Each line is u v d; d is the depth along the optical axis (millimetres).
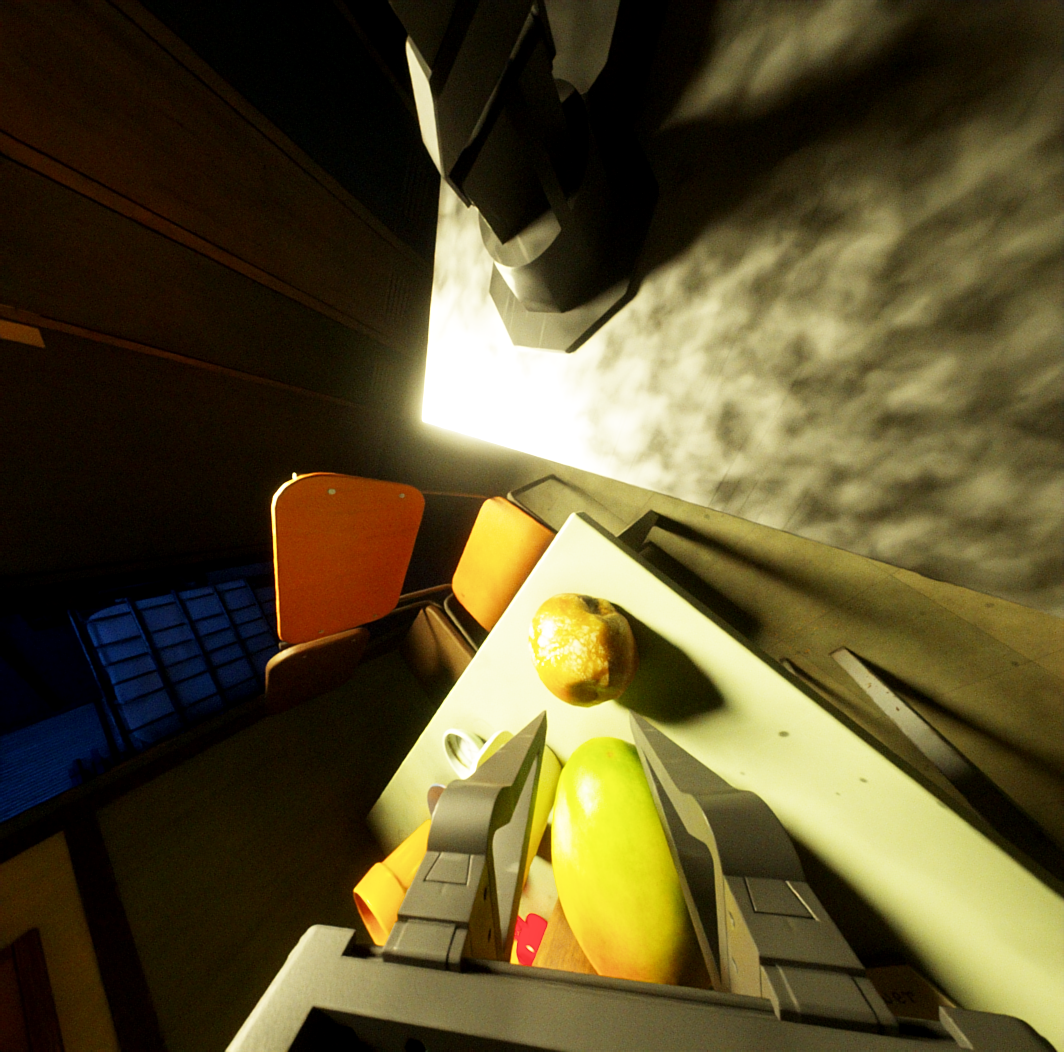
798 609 728
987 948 152
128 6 436
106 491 851
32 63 416
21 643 4769
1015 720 582
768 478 255
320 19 552
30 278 509
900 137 180
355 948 58
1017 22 154
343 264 798
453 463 1255
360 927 662
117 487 863
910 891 164
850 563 657
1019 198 165
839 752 166
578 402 328
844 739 164
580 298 293
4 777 4988
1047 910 137
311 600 451
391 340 1019
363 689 1052
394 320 984
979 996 159
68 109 450
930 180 178
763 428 248
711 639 189
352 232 771
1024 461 184
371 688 1069
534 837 237
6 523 752
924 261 186
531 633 220
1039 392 176
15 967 463
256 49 526
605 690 188
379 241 823
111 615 1926
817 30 187
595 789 176
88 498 832
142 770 671
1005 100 160
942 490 205
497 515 627
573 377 324
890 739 694
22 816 563
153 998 501
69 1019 459
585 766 191
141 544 984
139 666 1931
